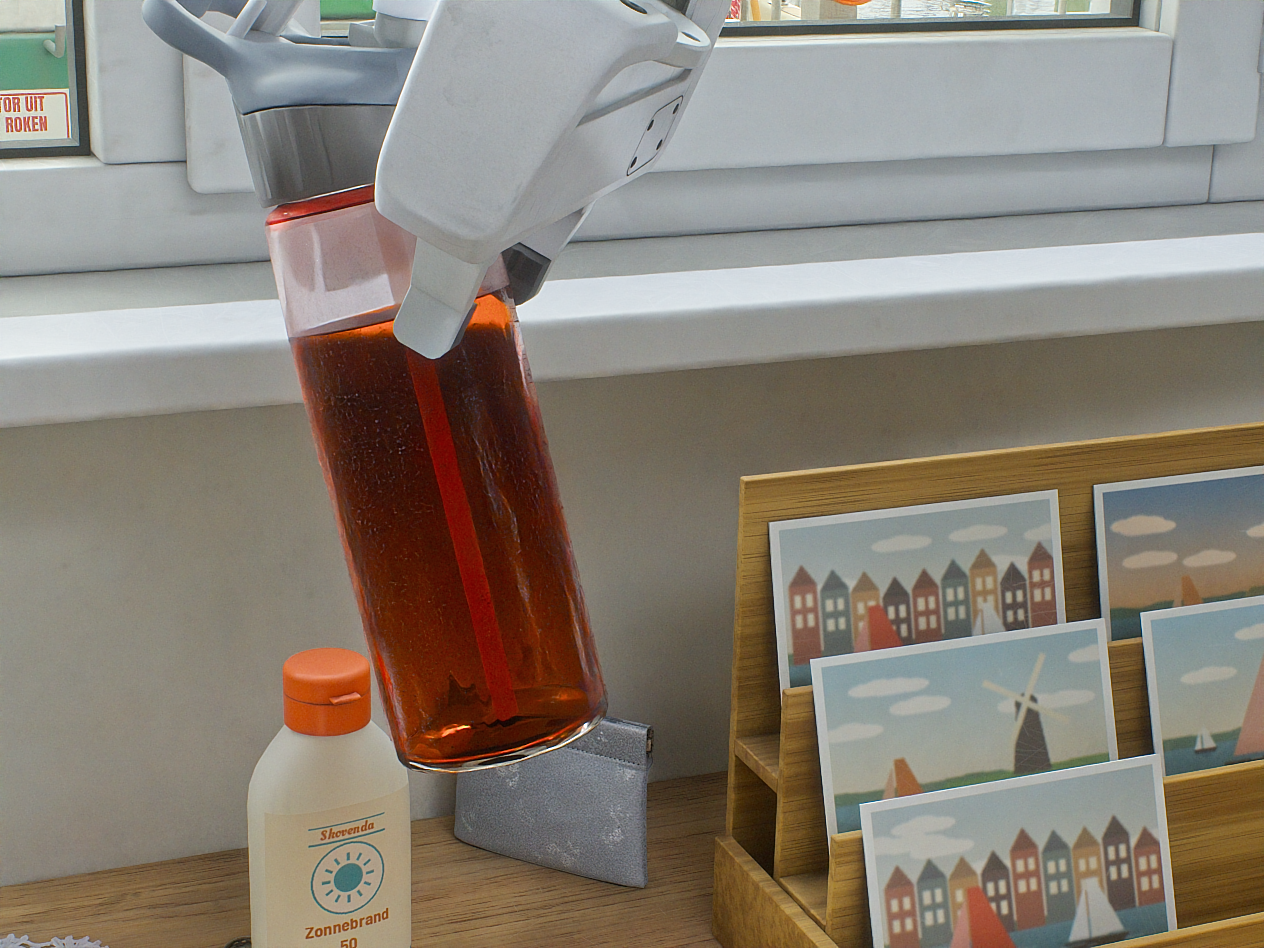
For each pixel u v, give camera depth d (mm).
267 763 903
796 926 945
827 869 984
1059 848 957
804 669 987
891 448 1187
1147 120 1216
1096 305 1089
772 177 1163
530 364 981
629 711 1172
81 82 1042
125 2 1010
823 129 1141
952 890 937
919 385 1182
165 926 1027
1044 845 954
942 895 935
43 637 1036
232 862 1087
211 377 927
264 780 900
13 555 1019
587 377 996
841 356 1158
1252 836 1009
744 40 1133
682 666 1176
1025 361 1203
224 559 1059
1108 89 1200
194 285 1022
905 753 968
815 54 1127
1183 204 1270
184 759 1082
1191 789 987
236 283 1028
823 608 990
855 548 995
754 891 982
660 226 1146
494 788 1086
